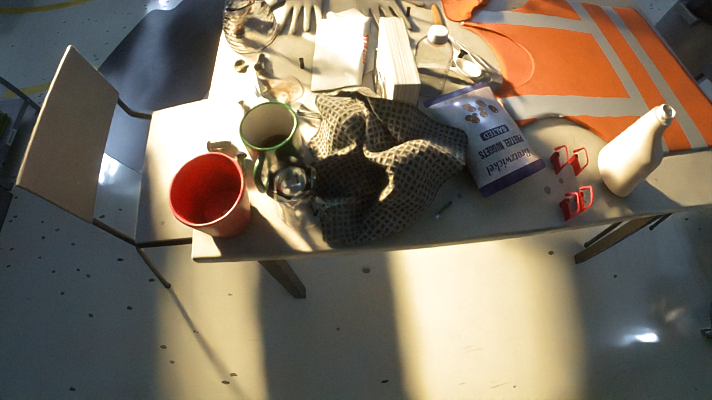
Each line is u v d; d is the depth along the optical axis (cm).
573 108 61.4
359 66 62.7
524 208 54.4
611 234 100.3
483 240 53.7
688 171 57.1
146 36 177.7
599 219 53.4
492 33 69.6
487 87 60.8
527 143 54.9
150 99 157.2
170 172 91.4
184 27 177.8
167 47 171.7
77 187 68.2
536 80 63.9
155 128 97.6
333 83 62.5
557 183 56.1
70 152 66.6
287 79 64.6
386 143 52.7
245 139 50.7
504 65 65.8
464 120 55.6
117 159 144.4
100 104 78.7
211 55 166.7
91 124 74.9
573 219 53.5
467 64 63.4
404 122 51.1
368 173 54.1
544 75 64.6
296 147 51.5
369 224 50.9
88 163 73.1
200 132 95.7
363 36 65.9
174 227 85.2
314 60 64.6
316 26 70.4
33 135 55.6
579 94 63.0
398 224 51.3
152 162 93.1
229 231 49.4
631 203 54.4
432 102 59.4
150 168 92.3
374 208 50.3
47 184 58.3
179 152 93.7
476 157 53.7
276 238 53.1
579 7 76.2
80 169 69.9
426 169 48.8
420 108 61.8
